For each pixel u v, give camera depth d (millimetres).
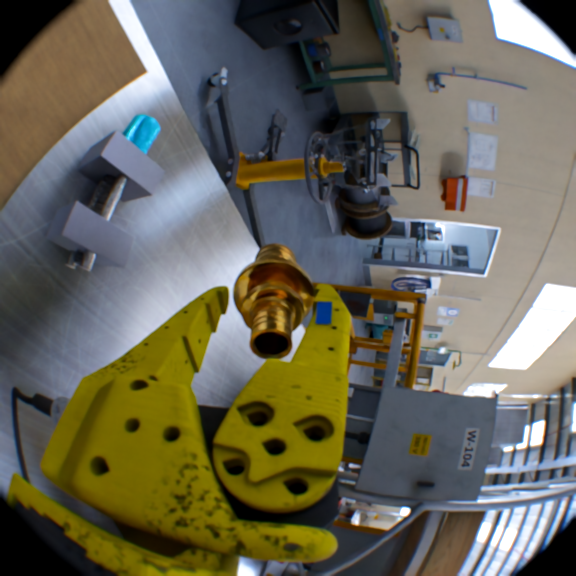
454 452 473
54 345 100
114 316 137
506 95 1676
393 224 6728
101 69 87
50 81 62
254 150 1585
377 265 4625
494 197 2747
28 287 85
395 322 1311
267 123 1666
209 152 1243
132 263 146
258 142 1610
